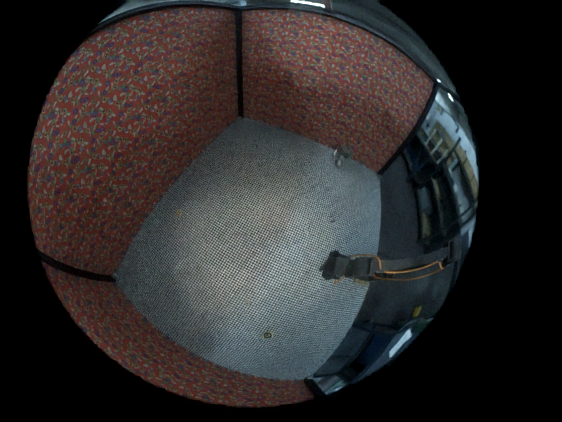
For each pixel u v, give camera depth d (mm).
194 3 153
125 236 516
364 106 583
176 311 405
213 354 279
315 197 744
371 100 524
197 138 815
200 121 759
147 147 514
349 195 752
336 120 773
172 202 711
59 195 128
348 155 719
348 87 554
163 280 484
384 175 1771
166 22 183
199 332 355
